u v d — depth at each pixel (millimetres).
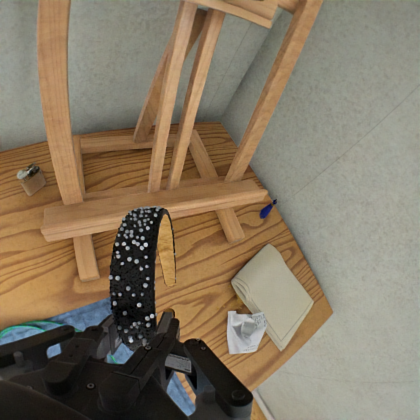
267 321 345
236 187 362
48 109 158
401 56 204
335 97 324
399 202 279
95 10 217
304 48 335
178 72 191
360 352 377
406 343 279
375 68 247
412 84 208
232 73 462
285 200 491
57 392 53
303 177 433
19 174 259
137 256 139
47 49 120
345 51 276
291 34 201
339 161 356
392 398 289
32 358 78
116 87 364
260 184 516
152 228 155
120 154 409
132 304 128
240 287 345
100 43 271
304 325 374
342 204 372
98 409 53
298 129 411
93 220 233
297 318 368
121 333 132
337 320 426
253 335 319
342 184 363
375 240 328
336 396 445
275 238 452
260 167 530
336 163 363
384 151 282
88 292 275
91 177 362
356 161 329
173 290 325
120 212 252
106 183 369
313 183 417
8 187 289
